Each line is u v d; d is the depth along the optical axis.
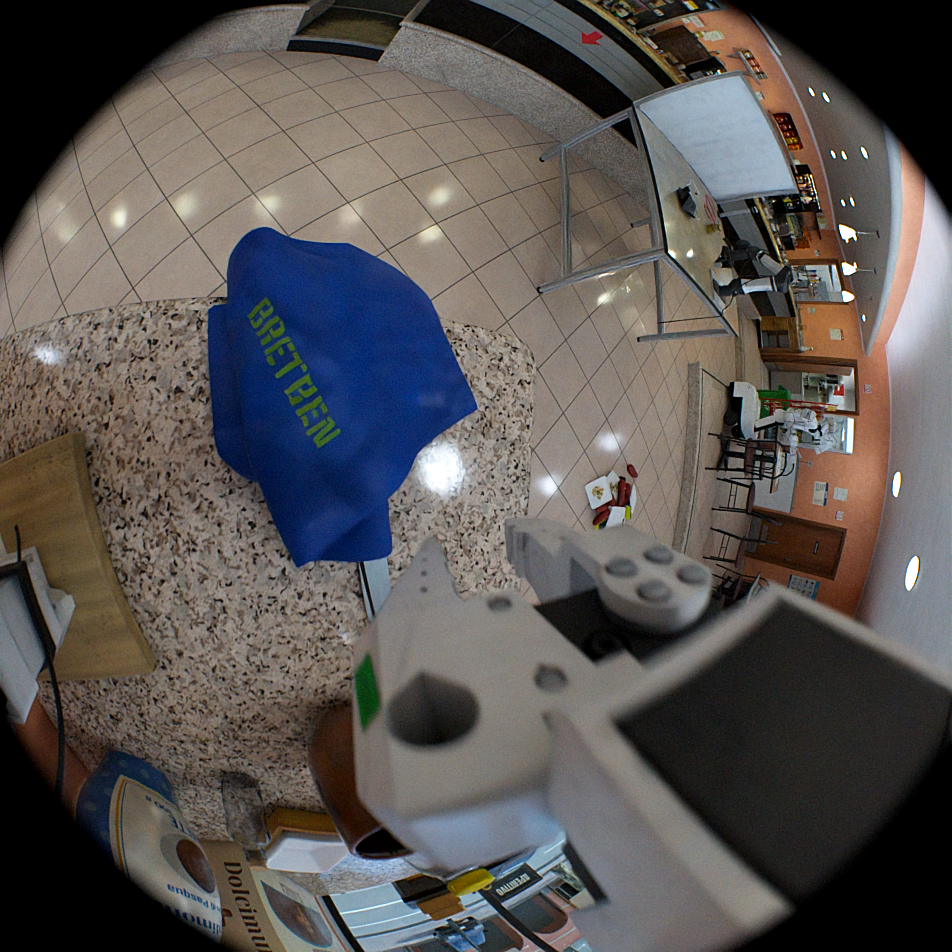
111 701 0.091
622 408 2.177
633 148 1.417
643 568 0.058
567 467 1.928
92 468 0.098
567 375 1.827
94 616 0.088
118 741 0.083
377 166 1.014
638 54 0.522
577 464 1.975
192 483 0.144
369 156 0.976
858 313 2.643
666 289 2.439
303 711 0.194
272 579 0.178
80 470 0.087
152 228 0.545
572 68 0.792
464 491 0.250
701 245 1.187
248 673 0.169
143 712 0.110
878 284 1.286
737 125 0.650
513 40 0.608
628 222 2.044
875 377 2.655
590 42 0.530
